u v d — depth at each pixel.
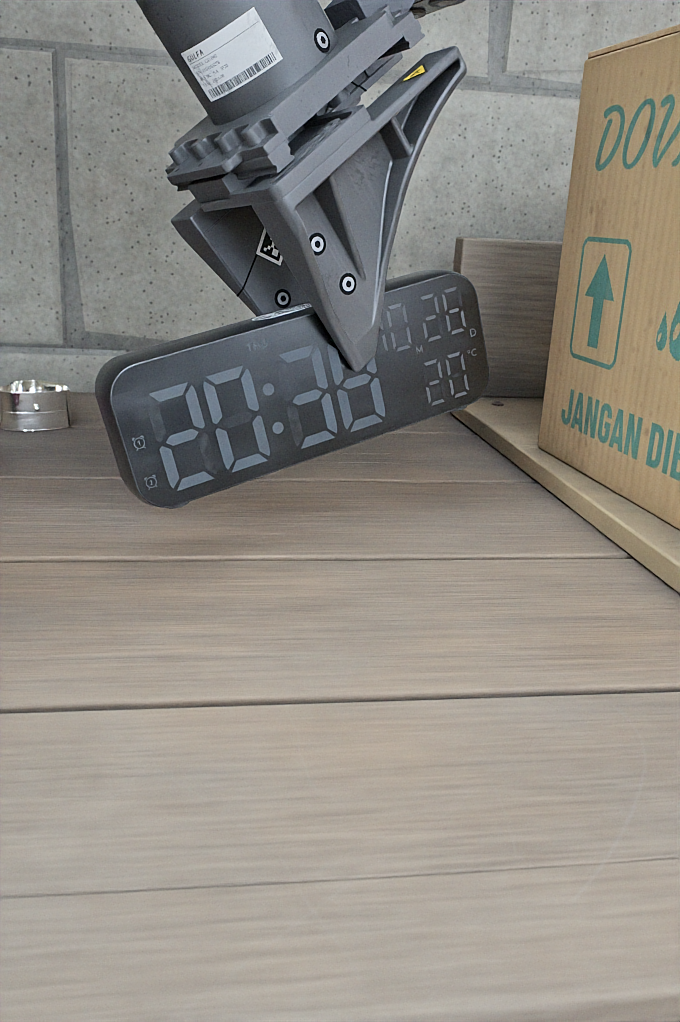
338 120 0.334
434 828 0.228
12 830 0.219
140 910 0.196
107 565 0.382
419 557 0.414
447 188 0.732
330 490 0.502
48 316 0.713
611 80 0.476
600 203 0.489
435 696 0.295
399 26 0.343
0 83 0.659
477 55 0.704
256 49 0.326
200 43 0.326
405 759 0.256
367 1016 0.174
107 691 0.284
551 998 0.180
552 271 0.701
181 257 0.716
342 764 0.252
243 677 0.297
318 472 0.536
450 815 0.233
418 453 0.592
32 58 0.658
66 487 0.481
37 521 0.428
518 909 0.203
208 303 0.730
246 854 0.215
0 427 0.593
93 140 0.681
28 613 0.334
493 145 0.727
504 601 0.368
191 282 0.723
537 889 0.209
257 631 0.330
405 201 0.730
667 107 0.428
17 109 0.666
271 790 0.239
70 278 0.710
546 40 0.708
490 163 0.731
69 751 0.251
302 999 0.176
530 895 0.207
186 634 0.324
